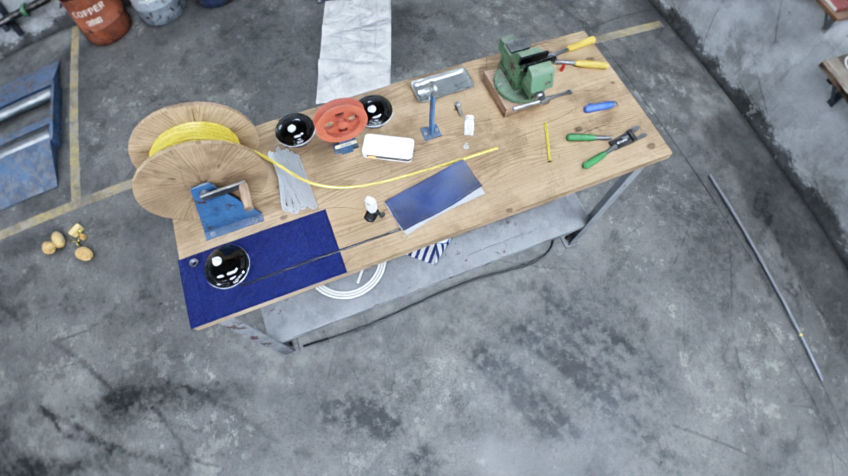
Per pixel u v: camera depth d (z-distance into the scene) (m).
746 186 2.380
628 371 1.979
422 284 1.873
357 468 1.805
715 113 2.577
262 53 2.674
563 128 1.448
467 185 1.354
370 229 1.293
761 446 1.844
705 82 2.673
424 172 1.372
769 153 2.476
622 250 2.211
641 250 2.213
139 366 1.937
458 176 1.359
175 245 2.172
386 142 1.377
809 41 1.989
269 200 1.323
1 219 2.206
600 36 2.792
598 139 1.420
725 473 1.802
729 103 2.614
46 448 1.768
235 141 1.145
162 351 1.968
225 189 1.101
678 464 1.821
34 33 2.683
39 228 2.191
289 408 1.891
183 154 0.986
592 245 2.218
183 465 1.782
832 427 1.865
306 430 1.858
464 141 1.420
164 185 1.051
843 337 2.043
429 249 1.924
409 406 1.907
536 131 1.441
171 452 1.800
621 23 2.850
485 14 2.839
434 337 2.024
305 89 2.566
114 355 1.951
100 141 2.410
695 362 1.997
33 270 2.098
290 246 1.262
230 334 2.009
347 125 1.205
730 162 2.439
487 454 1.837
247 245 1.261
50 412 1.833
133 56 2.668
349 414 1.888
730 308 2.101
